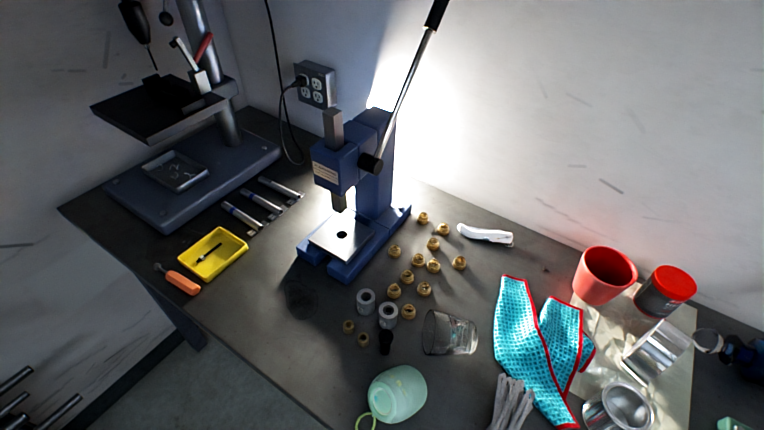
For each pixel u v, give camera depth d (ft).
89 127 3.169
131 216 3.109
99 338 4.119
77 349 3.950
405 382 1.957
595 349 2.419
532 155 2.781
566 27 2.172
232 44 3.960
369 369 2.292
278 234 3.024
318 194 3.369
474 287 2.731
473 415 2.130
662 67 2.033
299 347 2.374
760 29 1.743
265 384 4.911
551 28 2.218
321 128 3.967
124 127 2.658
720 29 1.818
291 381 2.228
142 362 4.795
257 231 3.026
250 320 2.493
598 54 2.163
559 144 2.614
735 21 1.773
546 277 2.814
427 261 2.883
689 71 1.979
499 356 2.320
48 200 3.141
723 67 1.894
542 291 2.726
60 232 3.325
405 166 3.601
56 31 2.728
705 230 2.413
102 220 3.068
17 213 2.996
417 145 3.355
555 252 2.987
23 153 2.866
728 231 2.340
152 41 3.300
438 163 3.344
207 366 5.049
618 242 2.813
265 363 2.297
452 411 2.141
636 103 2.204
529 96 2.531
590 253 2.651
